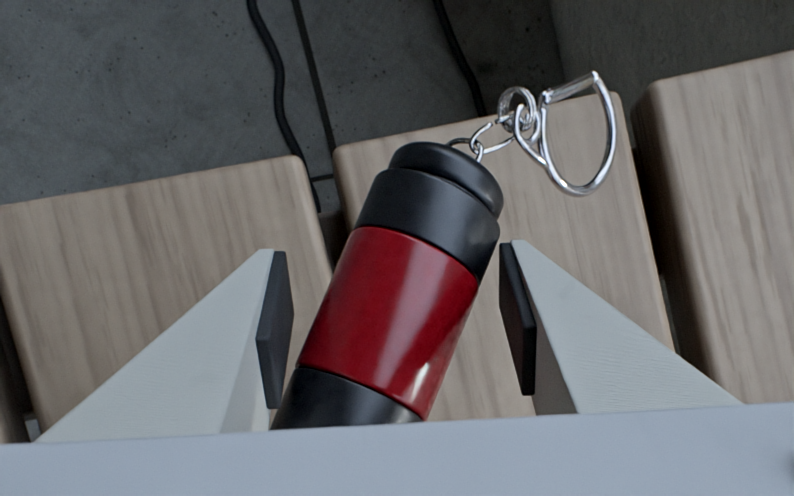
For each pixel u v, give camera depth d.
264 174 0.200
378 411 0.139
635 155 0.230
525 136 0.208
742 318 0.216
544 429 0.063
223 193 0.199
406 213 0.143
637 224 0.212
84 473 0.059
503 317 0.158
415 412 0.145
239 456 0.060
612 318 0.128
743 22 0.599
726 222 0.215
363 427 0.063
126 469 0.059
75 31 0.897
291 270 0.202
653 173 0.220
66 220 0.195
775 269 0.216
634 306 0.212
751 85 0.215
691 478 0.058
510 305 0.147
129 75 0.904
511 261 0.151
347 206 0.204
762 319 0.216
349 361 0.139
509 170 0.208
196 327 0.127
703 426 0.063
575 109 0.209
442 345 0.145
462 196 0.144
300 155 0.918
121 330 0.197
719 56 0.638
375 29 0.936
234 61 0.917
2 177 0.891
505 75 0.955
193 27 0.911
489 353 0.208
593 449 0.061
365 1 0.934
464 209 0.144
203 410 0.106
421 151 0.146
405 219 0.142
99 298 0.197
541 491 0.057
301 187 0.202
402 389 0.141
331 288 0.146
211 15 0.914
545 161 0.157
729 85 0.214
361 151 0.203
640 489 0.057
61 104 0.896
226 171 0.200
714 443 0.061
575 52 0.912
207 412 0.106
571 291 0.137
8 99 0.890
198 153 0.914
